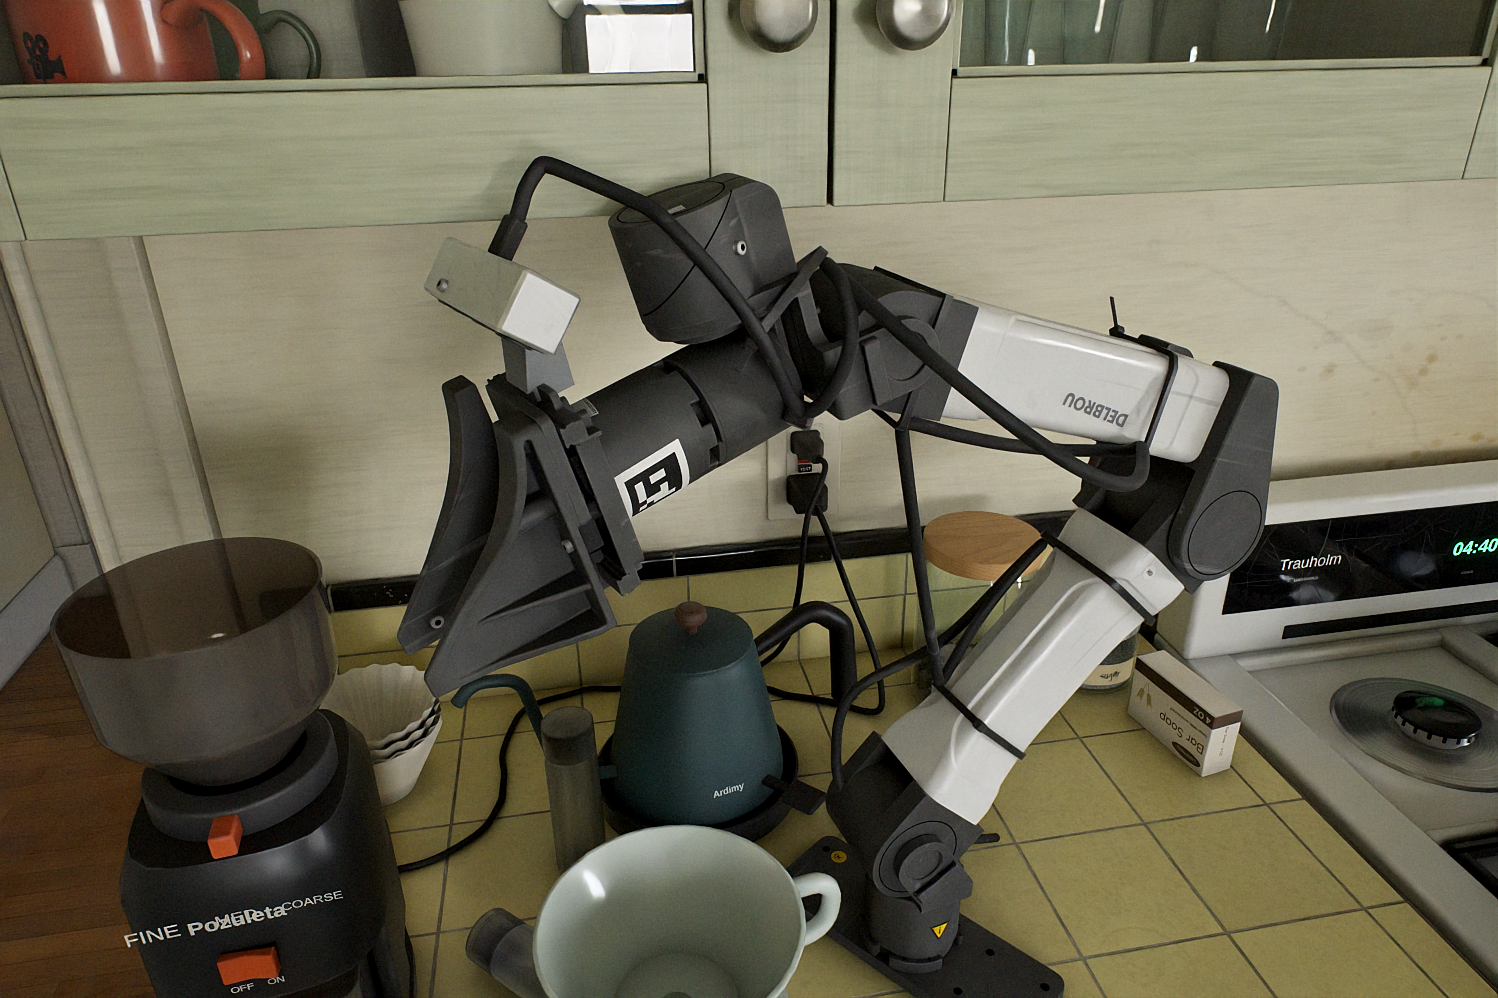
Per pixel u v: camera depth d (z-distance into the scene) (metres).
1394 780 0.849
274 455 0.834
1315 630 1.003
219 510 0.845
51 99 0.416
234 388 0.806
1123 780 0.835
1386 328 0.986
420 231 0.783
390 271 0.791
